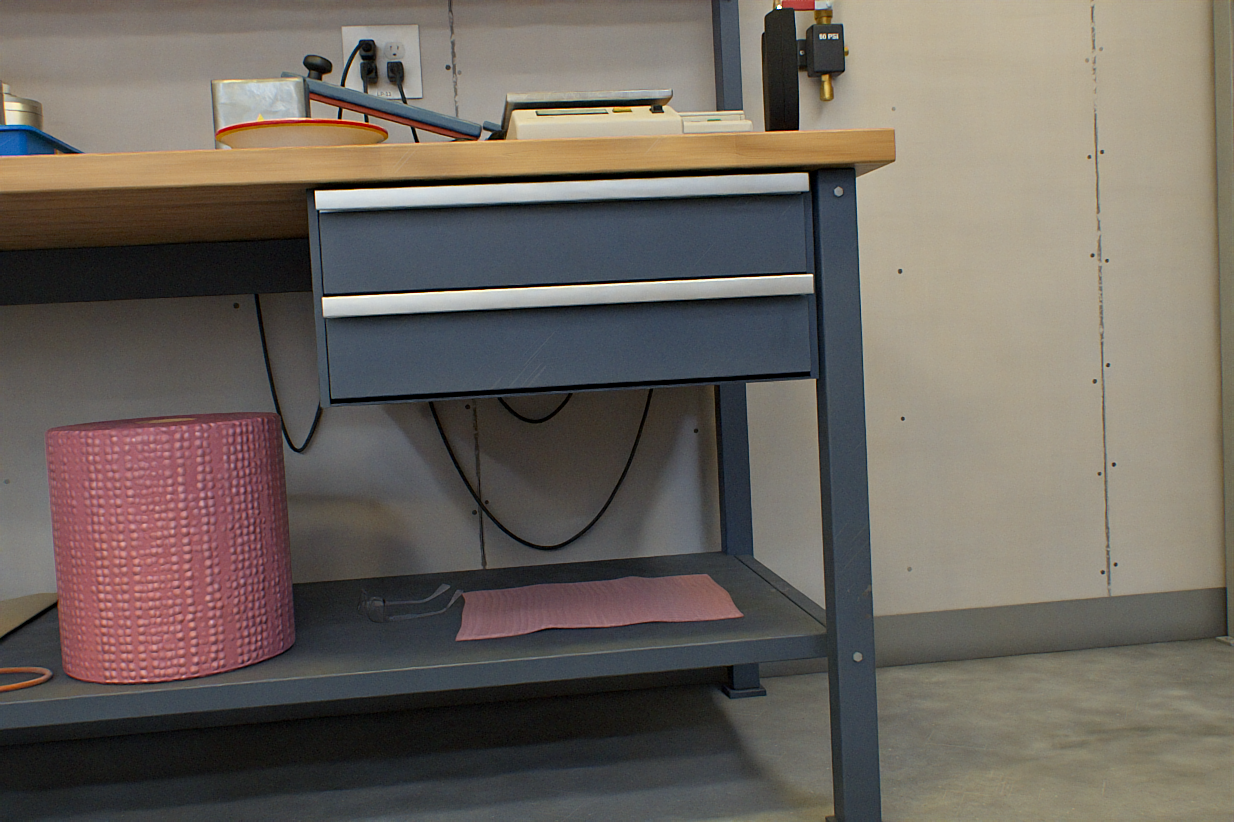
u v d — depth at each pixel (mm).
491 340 1462
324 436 2173
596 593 1883
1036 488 2349
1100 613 2376
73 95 2089
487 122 1970
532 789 1789
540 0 2180
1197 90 2348
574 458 2232
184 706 1491
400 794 1797
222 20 2113
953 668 2292
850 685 1541
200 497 1518
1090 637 2376
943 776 1755
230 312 2141
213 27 2112
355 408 2177
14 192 1352
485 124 1969
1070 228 2330
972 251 2308
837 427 1521
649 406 2245
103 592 1506
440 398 1472
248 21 2119
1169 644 2378
